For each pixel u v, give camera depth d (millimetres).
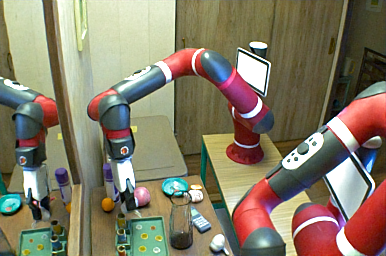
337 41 2739
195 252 989
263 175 1550
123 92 1057
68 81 981
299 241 770
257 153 1657
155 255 964
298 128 3130
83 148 1229
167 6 1894
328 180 876
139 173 1526
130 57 1995
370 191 644
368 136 627
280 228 1241
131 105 2164
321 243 710
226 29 2384
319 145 651
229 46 2462
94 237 1013
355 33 3470
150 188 1257
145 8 1864
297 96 2928
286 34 2576
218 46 2438
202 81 2553
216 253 988
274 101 2885
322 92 2987
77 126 1118
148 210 1148
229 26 2378
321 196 2442
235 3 2296
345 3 2542
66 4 979
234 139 1663
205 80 2555
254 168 1598
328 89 2970
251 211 678
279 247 583
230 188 1457
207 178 2610
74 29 1180
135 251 972
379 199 553
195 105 2645
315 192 2486
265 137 1869
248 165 1619
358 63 3703
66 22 978
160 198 1209
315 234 742
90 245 1048
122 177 920
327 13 2572
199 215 1111
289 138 3163
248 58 1464
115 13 1829
